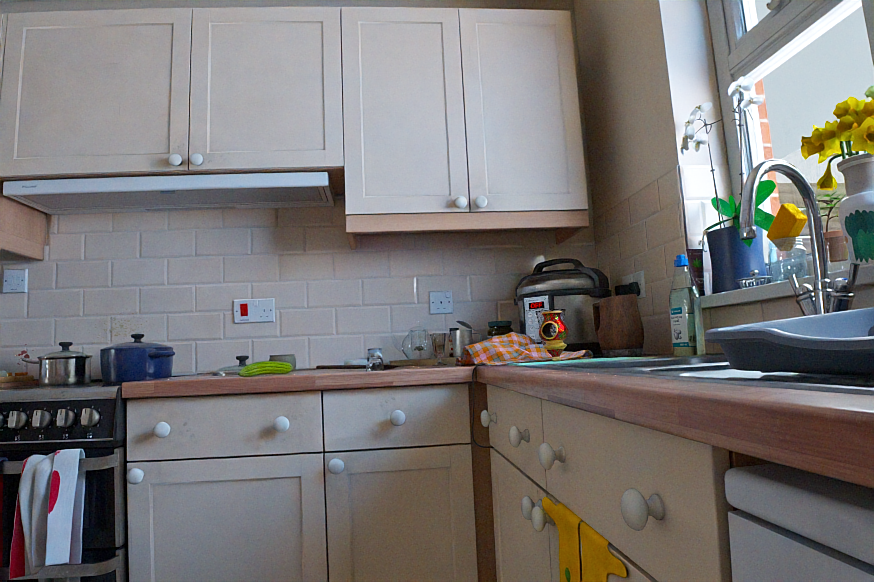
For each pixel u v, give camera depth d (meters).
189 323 1.974
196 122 1.744
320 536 1.395
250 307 1.992
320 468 1.414
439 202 1.790
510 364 1.409
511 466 1.181
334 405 1.435
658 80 1.622
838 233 1.085
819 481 0.375
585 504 0.744
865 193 0.955
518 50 1.882
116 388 1.372
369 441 1.433
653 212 1.678
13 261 1.938
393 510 1.424
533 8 2.250
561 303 1.784
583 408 0.687
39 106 1.707
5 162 1.672
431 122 1.823
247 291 2.006
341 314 2.029
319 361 2.003
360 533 1.410
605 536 0.677
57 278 1.946
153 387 1.377
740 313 1.278
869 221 0.946
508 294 2.097
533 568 1.044
